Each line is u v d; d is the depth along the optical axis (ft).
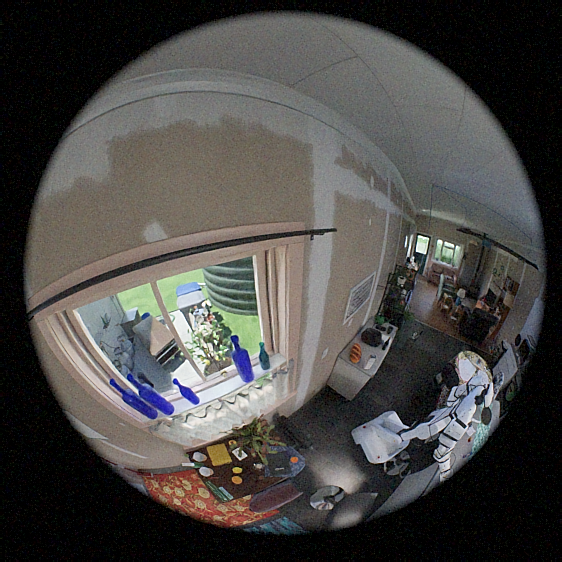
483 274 7.996
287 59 0.323
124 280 0.671
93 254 0.460
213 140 0.815
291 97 0.894
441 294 10.084
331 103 1.027
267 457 1.728
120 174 0.449
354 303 3.834
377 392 4.892
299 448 3.006
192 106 0.535
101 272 0.514
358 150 2.098
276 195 1.390
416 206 10.535
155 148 0.554
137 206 0.647
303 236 1.726
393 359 6.492
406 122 0.939
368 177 2.591
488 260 6.920
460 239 11.265
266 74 0.519
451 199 4.149
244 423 2.130
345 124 1.493
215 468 1.136
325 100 0.976
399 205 5.465
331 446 2.928
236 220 1.220
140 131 0.386
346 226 2.427
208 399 1.535
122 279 0.658
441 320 8.309
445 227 12.975
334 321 3.321
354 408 4.424
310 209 1.750
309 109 1.119
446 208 6.442
